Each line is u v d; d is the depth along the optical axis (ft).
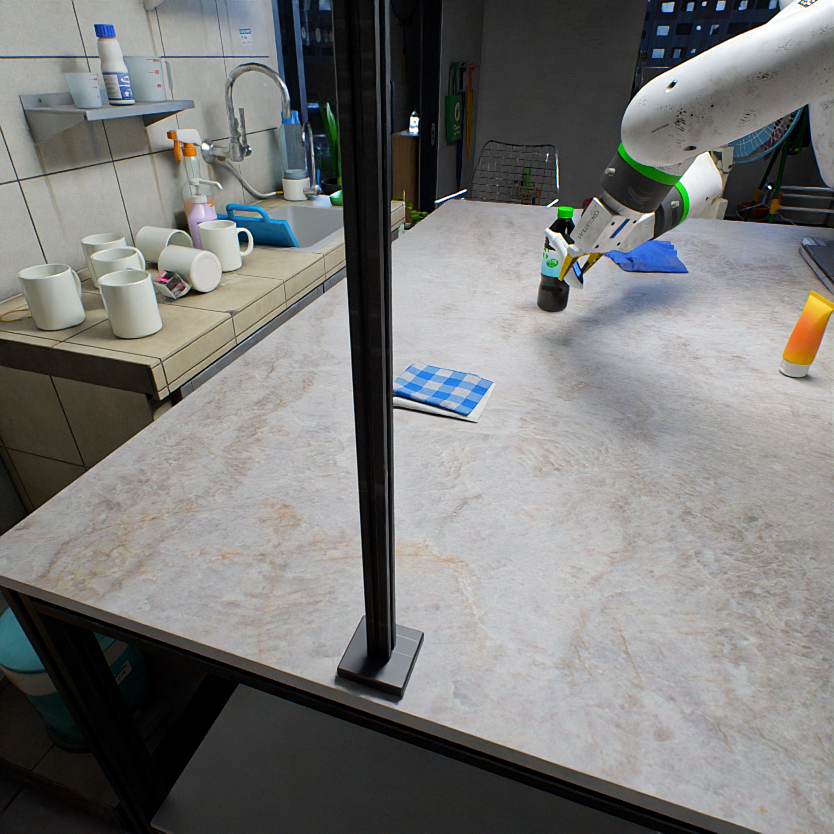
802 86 1.943
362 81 0.841
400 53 14.656
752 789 1.357
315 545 2.027
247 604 1.808
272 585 1.873
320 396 2.910
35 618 2.079
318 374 3.110
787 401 2.886
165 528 2.096
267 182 6.218
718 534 2.081
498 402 2.866
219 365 3.500
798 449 2.533
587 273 4.570
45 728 3.801
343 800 3.040
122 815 3.471
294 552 1.998
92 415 3.267
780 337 3.543
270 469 2.396
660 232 3.448
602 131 14.127
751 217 15.153
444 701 1.539
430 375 3.044
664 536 2.071
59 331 3.256
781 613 1.787
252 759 3.215
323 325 3.672
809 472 2.393
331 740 3.305
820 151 4.394
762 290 4.253
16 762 3.618
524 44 13.715
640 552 2.004
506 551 2.006
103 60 3.642
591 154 14.460
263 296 3.817
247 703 3.492
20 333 3.233
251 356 3.292
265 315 3.882
